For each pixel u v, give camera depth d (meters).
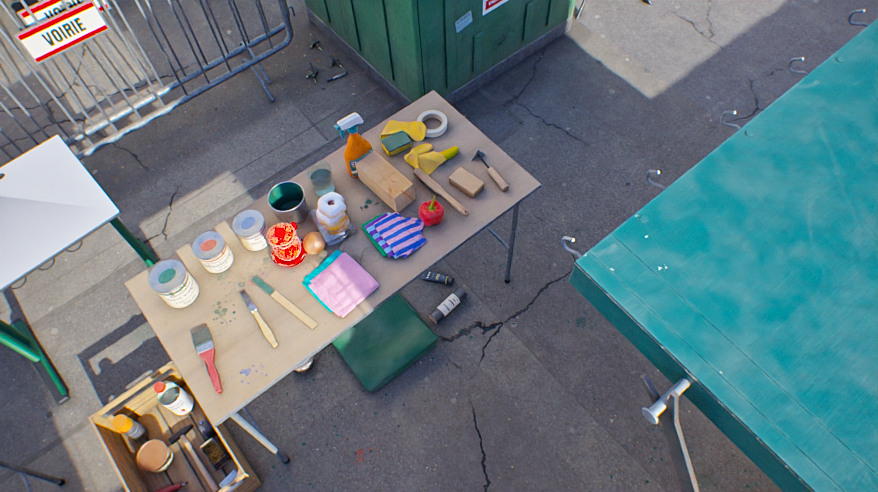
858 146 0.712
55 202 2.193
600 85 3.435
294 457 2.463
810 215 0.668
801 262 0.640
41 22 2.559
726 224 0.663
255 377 1.847
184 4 3.914
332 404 2.567
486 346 2.674
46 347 2.743
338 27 3.485
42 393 2.635
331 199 2.011
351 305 1.945
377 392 2.587
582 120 3.310
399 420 2.524
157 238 3.018
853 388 0.577
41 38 2.599
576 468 2.405
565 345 2.664
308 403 2.573
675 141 3.215
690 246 0.650
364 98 3.446
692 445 2.434
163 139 3.343
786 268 0.637
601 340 2.670
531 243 2.931
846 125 0.727
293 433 2.512
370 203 2.156
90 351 2.726
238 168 3.223
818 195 0.680
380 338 2.685
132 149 3.314
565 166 3.157
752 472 2.376
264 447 2.487
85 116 3.449
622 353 2.637
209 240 1.982
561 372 2.604
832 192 0.682
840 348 0.595
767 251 0.647
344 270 2.003
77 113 3.463
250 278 2.020
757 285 0.628
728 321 0.610
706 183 0.689
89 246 3.008
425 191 2.175
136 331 2.768
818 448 0.551
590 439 2.459
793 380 0.581
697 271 0.636
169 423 2.542
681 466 0.638
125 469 2.321
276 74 3.567
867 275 0.633
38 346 2.716
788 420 0.563
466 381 2.598
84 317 2.812
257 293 1.991
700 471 2.384
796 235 0.656
